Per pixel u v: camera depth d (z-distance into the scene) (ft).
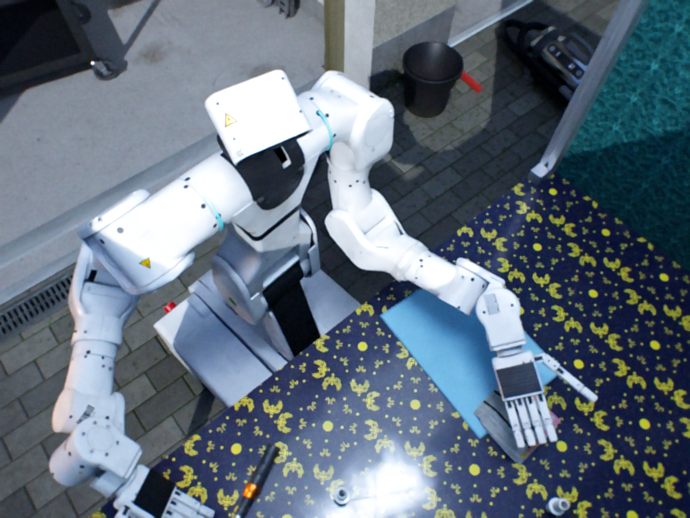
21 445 5.963
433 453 3.551
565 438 3.614
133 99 8.768
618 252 4.385
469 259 4.328
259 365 5.197
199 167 2.634
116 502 2.899
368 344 3.939
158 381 6.362
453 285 3.463
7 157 8.094
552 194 4.683
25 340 6.597
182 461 3.501
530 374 3.312
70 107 8.653
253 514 3.347
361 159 3.230
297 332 4.586
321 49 9.479
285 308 4.292
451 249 4.375
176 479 3.444
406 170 8.091
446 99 8.386
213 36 9.617
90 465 2.764
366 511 3.365
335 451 3.548
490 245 4.401
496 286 3.390
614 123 4.055
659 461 3.547
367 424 3.642
